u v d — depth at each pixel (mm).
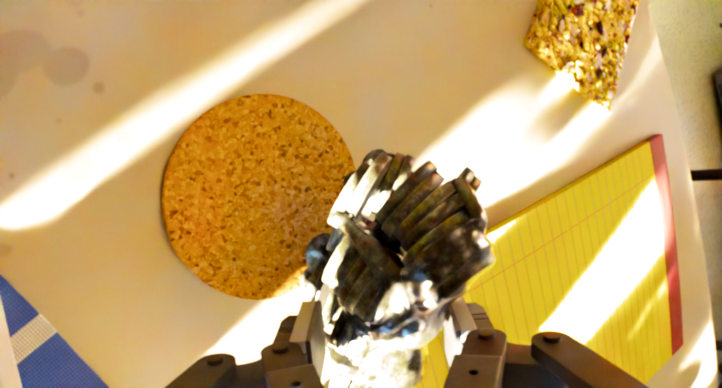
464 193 159
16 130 210
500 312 341
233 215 254
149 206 241
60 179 220
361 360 192
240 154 254
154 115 239
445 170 320
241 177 255
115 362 237
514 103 344
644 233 417
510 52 340
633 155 402
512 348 156
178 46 241
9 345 207
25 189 213
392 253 173
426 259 149
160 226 244
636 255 414
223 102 249
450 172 322
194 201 245
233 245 255
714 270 1977
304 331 171
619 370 127
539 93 355
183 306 251
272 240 265
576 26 359
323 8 275
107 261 233
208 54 248
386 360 186
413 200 160
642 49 415
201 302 255
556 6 350
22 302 214
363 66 289
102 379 234
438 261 149
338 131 284
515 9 340
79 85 221
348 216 183
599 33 374
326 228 278
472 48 324
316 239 247
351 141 289
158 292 245
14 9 204
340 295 184
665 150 440
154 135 239
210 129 246
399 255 185
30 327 216
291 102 264
